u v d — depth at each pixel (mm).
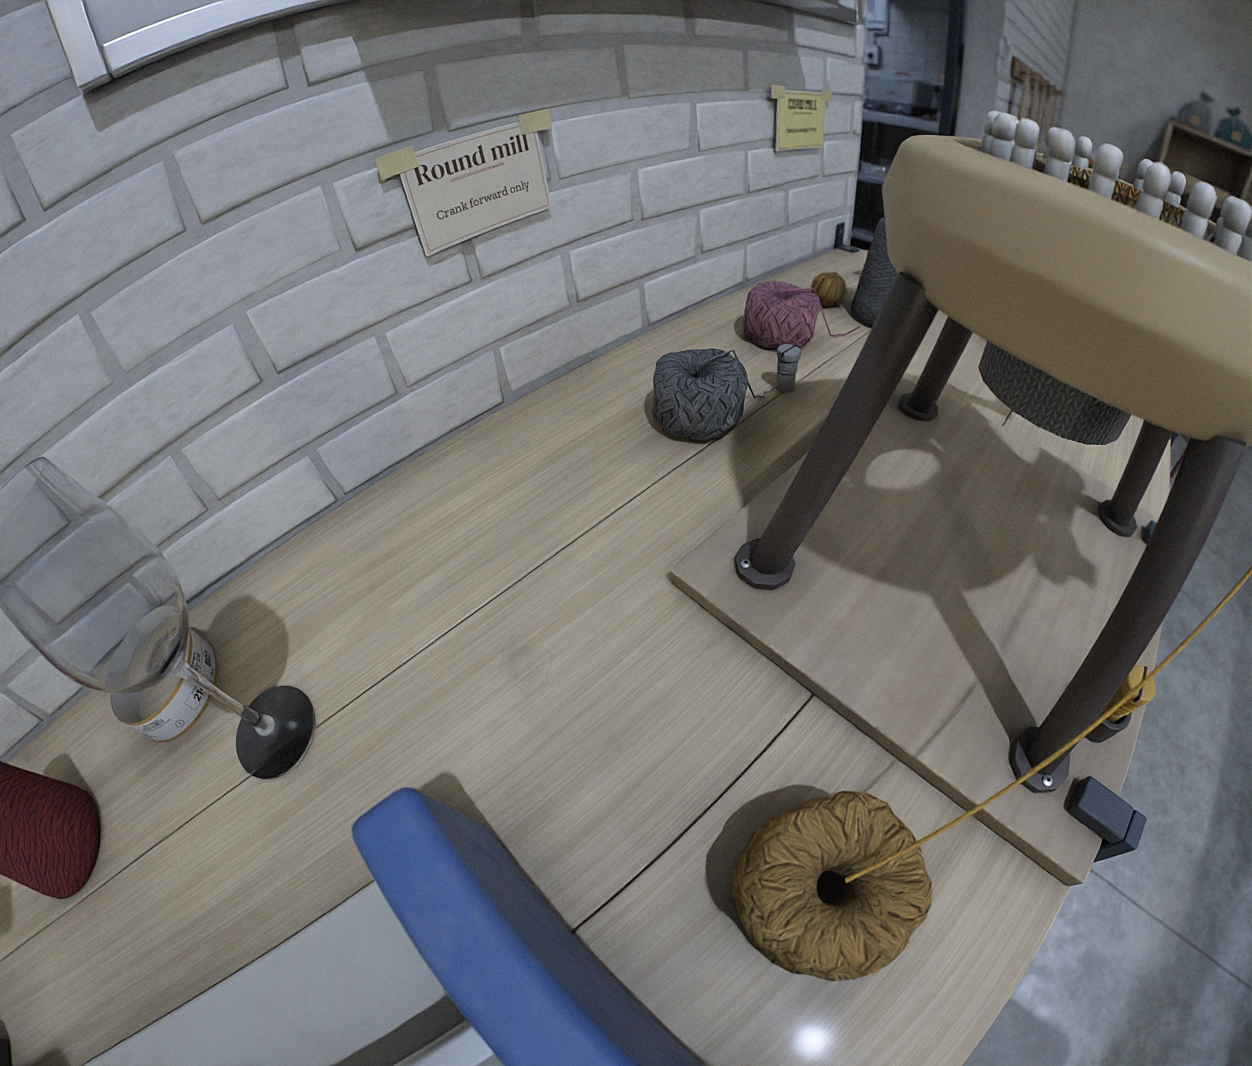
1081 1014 432
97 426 245
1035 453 376
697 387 403
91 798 225
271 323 313
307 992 150
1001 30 828
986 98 1010
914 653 270
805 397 476
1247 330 79
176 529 326
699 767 255
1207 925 433
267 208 268
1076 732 181
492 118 339
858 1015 155
